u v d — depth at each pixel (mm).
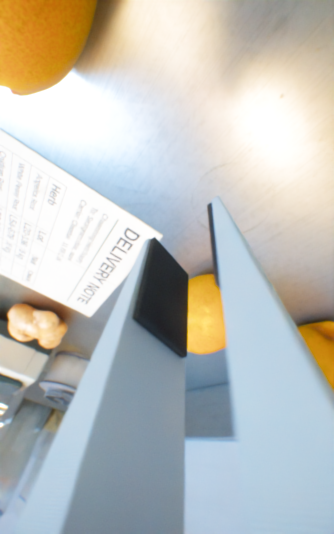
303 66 123
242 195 179
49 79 112
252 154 158
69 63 110
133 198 200
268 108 138
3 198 227
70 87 151
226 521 342
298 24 113
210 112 145
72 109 160
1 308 411
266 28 116
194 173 175
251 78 130
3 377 403
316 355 230
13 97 162
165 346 59
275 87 131
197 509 385
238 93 136
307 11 110
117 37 129
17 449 866
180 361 62
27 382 417
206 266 240
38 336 363
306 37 116
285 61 123
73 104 157
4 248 283
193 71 133
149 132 161
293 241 199
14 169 201
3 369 393
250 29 117
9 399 917
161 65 134
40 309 384
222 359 384
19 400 604
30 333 359
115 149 173
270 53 122
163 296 64
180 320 66
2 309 413
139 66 136
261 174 166
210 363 404
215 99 140
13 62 97
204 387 493
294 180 164
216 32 120
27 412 931
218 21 118
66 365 476
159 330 56
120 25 126
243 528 321
